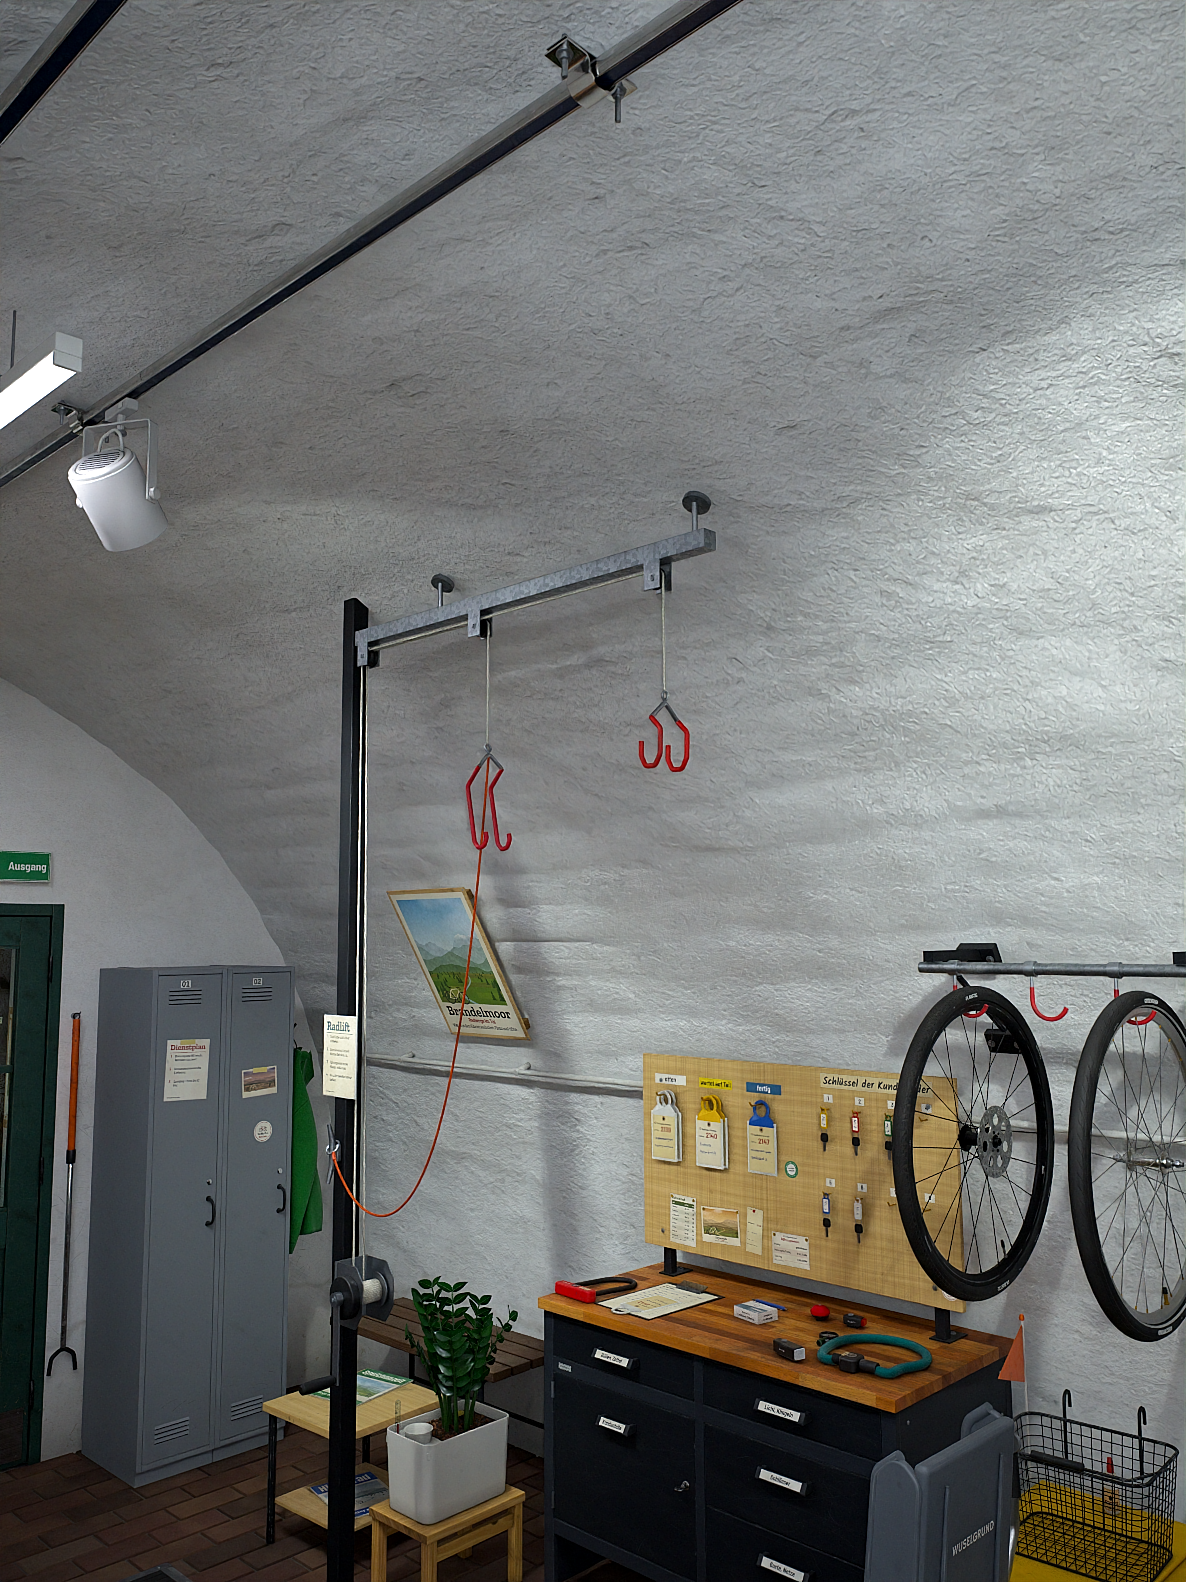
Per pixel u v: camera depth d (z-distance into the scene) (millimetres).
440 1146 5087
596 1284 3875
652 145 1801
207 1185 4664
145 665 4238
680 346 2214
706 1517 3277
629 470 2596
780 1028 3741
